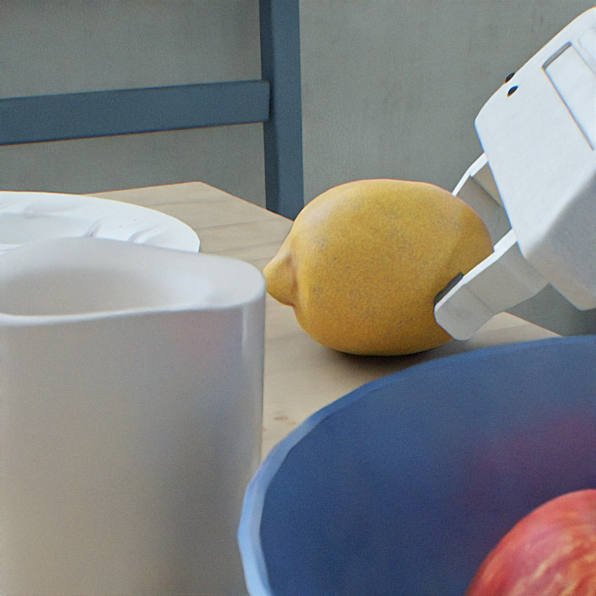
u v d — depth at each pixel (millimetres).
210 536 356
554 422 380
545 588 271
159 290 367
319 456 326
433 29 1565
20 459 343
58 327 324
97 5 1365
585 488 386
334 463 331
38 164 1397
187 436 340
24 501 347
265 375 584
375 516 346
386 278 563
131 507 343
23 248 376
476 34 1596
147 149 1449
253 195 1532
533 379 376
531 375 376
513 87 634
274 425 536
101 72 1393
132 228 718
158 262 378
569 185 499
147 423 334
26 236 739
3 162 1379
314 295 574
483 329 641
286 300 594
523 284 538
